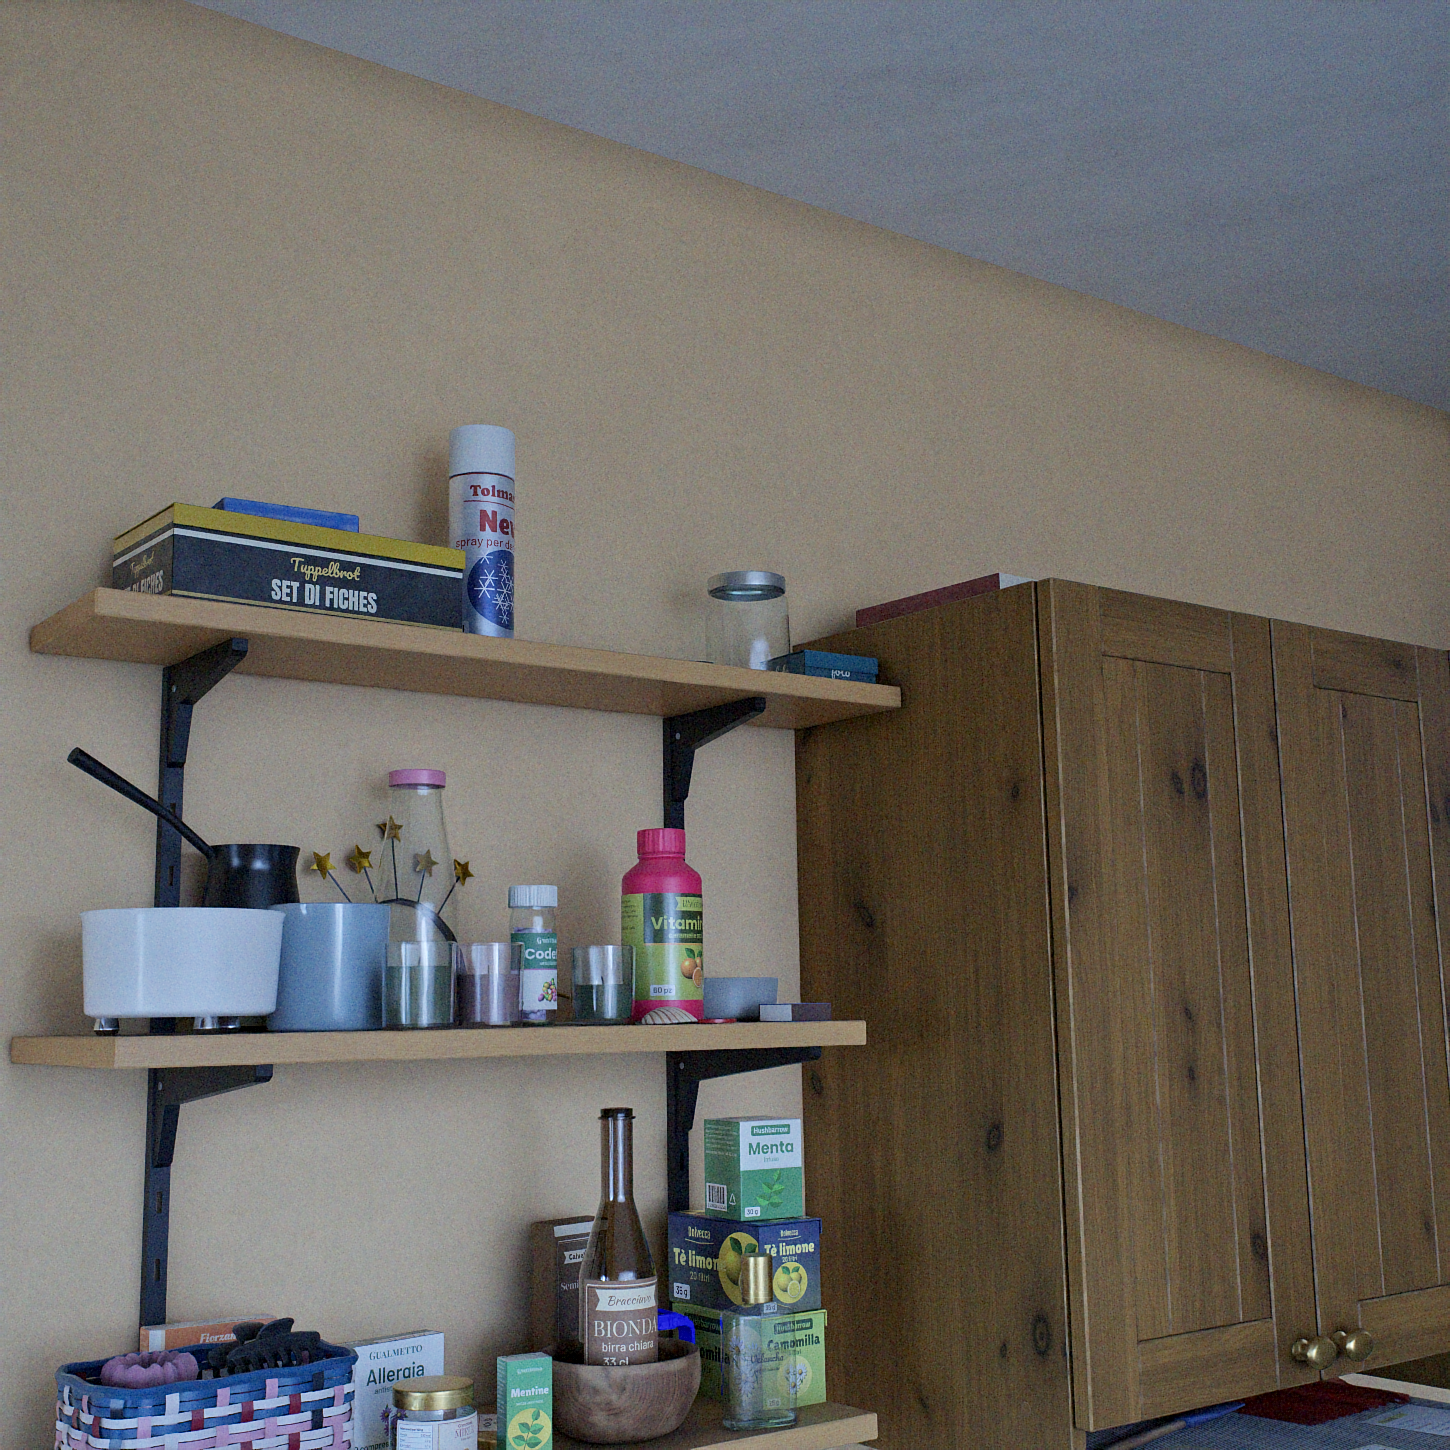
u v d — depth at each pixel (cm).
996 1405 152.3
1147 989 155.8
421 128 166.0
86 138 146.5
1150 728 160.9
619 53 163.1
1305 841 171.9
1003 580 168.3
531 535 166.9
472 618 149.1
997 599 160.4
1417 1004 179.6
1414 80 170.3
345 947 130.3
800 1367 148.6
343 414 157.0
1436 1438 166.7
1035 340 213.4
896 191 191.7
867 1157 168.1
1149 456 223.2
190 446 148.1
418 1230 150.4
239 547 132.7
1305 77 169.4
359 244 160.4
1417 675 187.6
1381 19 159.6
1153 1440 166.3
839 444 192.0
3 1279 130.5
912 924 165.8
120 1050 113.3
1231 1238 157.7
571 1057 161.6
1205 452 230.1
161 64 151.4
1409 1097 176.4
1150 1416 148.2
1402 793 183.1
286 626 132.7
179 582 129.4
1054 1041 150.7
